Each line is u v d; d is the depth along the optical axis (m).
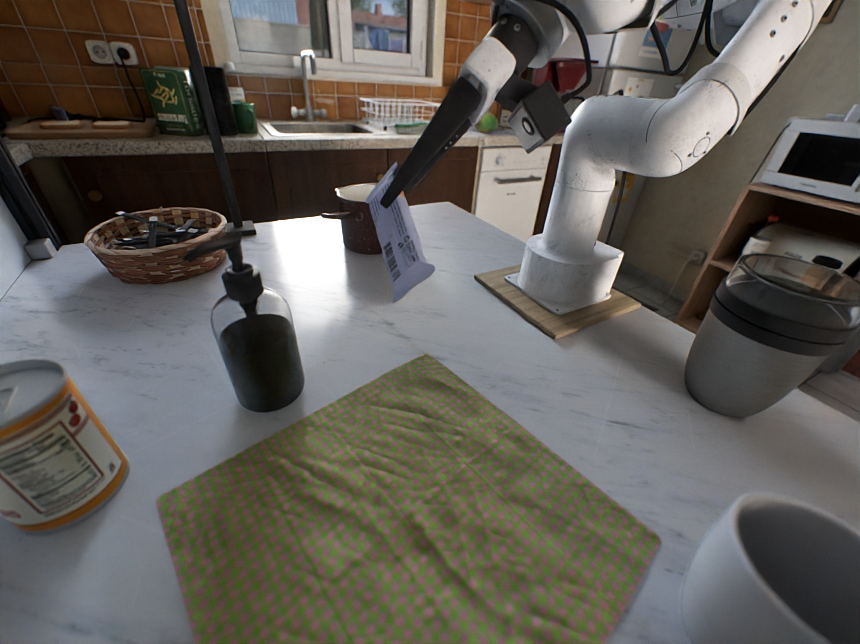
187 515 0.279
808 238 1.584
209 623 0.226
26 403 0.234
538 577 0.257
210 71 1.098
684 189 2.144
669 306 2.220
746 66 0.349
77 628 0.221
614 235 2.422
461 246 0.760
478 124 1.676
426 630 0.229
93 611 0.228
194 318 0.494
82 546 0.258
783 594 0.230
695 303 1.934
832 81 1.543
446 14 1.827
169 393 0.381
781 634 0.168
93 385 0.384
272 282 0.588
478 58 0.309
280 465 0.318
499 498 0.304
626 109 0.407
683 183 2.141
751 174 1.852
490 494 0.307
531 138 0.375
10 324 0.461
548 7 0.320
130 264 0.526
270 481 0.305
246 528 0.274
